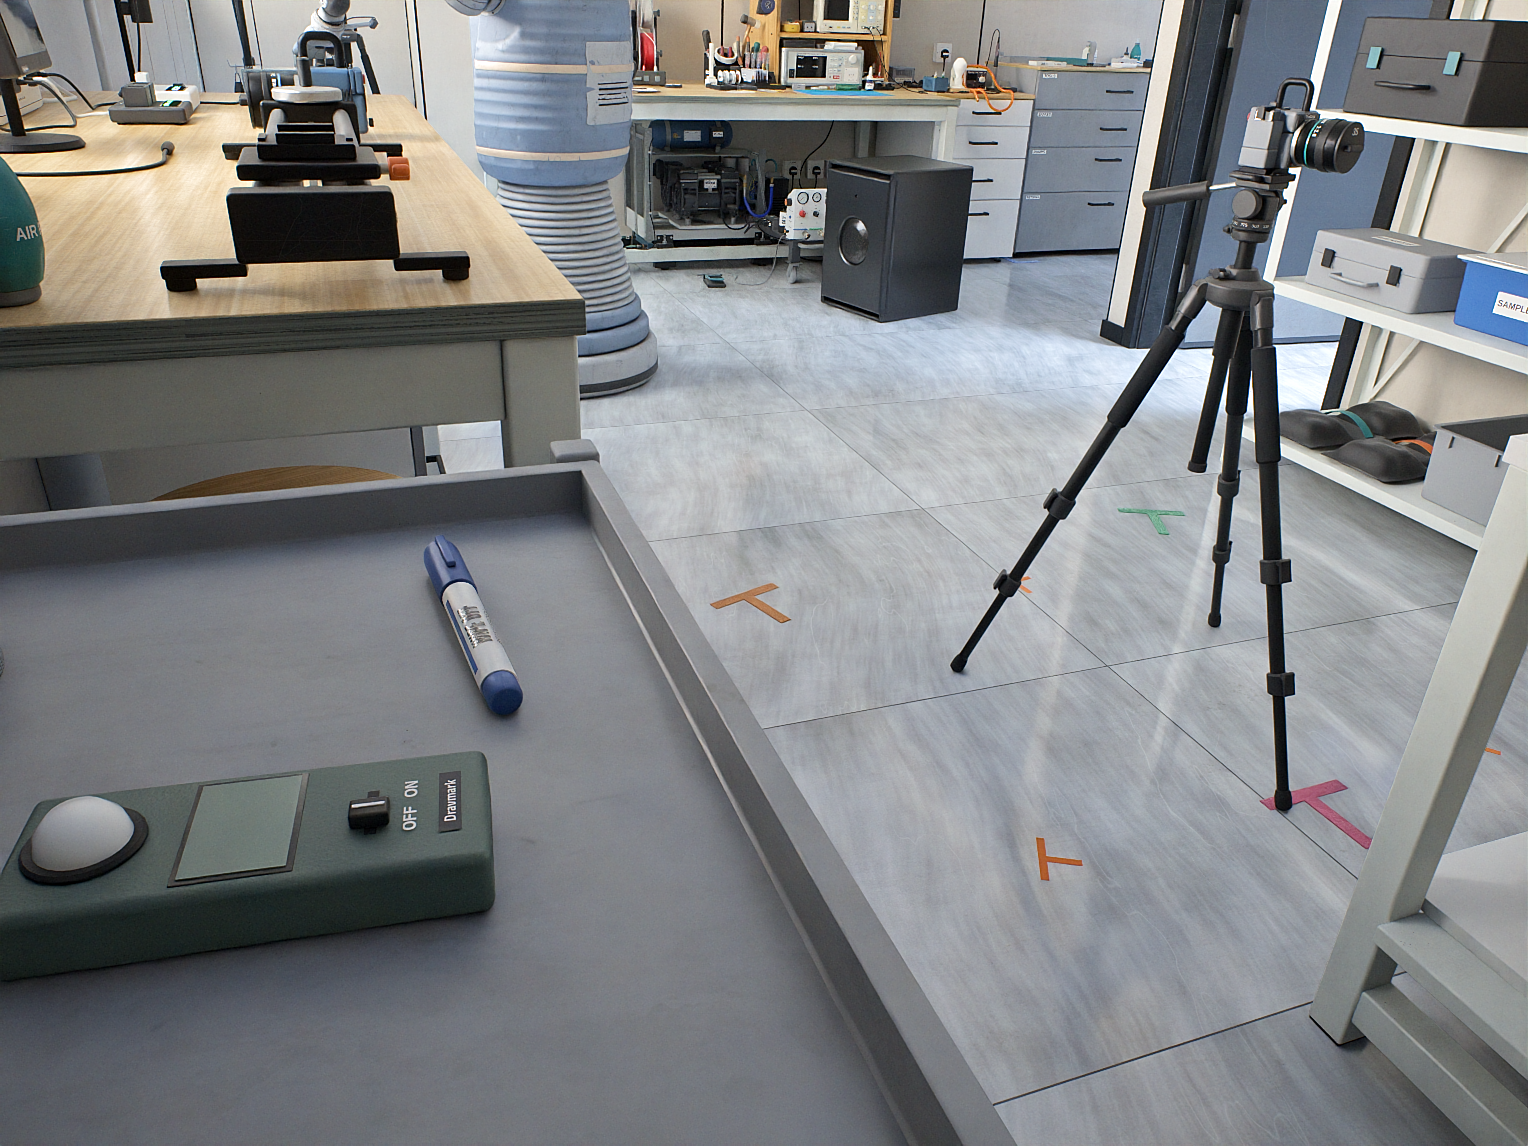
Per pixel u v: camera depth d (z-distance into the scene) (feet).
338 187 2.374
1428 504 8.294
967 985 4.542
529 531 1.962
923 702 6.383
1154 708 6.417
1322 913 4.987
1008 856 5.246
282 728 1.417
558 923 1.138
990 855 5.247
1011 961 4.666
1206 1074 4.202
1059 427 10.720
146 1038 0.996
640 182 16.360
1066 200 17.841
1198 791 5.742
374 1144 0.913
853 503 8.896
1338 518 8.995
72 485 6.062
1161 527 8.686
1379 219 9.912
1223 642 7.129
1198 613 7.465
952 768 5.838
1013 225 17.356
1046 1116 4.016
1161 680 6.692
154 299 2.257
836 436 10.262
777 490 9.074
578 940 1.119
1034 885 5.078
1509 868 4.221
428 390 2.412
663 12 16.131
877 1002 0.975
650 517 8.510
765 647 6.860
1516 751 6.170
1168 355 5.624
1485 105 7.576
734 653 6.783
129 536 1.795
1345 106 8.461
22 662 1.530
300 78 4.073
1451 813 3.852
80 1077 0.959
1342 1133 4.000
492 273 2.578
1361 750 6.123
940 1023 0.943
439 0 15.095
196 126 4.911
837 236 14.168
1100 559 8.150
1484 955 3.861
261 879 1.069
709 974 1.086
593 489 1.936
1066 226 18.051
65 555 1.774
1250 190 5.193
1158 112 12.406
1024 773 5.823
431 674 1.542
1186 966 4.678
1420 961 3.863
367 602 1.715
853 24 15.845
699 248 16.211
